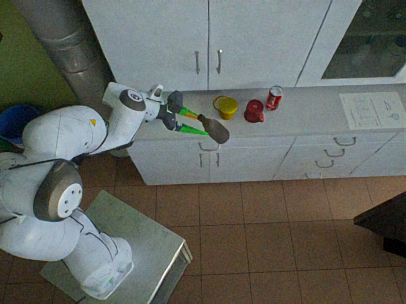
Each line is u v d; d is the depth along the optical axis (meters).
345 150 1.565
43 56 1.630
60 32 1.148
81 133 0.606
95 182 2.027
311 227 1.890
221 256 1.807
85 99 1.533
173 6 0.979
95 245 0.785
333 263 1.790
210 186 2.016
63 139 0.566
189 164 1.646
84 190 2.001
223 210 1.939
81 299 1.045
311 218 1.916
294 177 1.914
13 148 2.147
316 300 1.698
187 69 1.259
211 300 1.697
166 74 1.282
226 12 1.010
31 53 1.606
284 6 0.998
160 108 0.992
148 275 1.091
